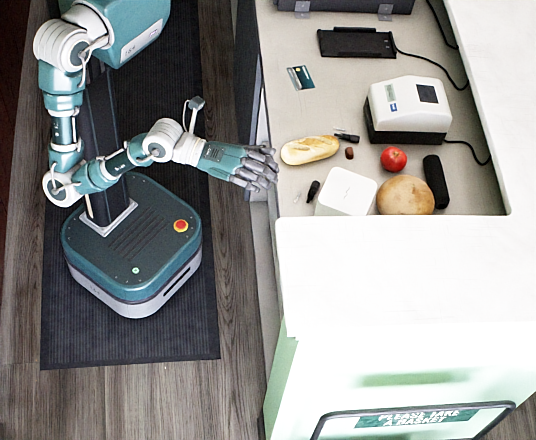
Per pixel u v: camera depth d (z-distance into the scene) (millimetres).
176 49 2979
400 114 1704
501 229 1516
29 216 2664
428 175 1754
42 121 2807
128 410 2470
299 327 1397
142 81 2906
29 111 2818
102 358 2512
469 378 1872
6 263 2596
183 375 2527
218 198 2760
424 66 1918
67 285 2585
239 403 2515
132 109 2854
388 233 1482
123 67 2923
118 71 2913
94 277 2392
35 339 2516
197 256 2532
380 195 1672
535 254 1505
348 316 1415
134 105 2862
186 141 1459
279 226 1462
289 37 1904
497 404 1742
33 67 2894
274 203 2238
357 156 1792
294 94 1838
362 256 1459
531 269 1492
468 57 1672
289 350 1701
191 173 2779
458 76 1919
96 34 1413
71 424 2436
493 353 1720
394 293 1440
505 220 1524
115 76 2903
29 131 2786
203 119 2868
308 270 1437
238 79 2579
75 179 1617
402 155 1739
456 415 1797
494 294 1463
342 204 1562
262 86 1880
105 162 1575
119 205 2349
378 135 1771
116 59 1538
